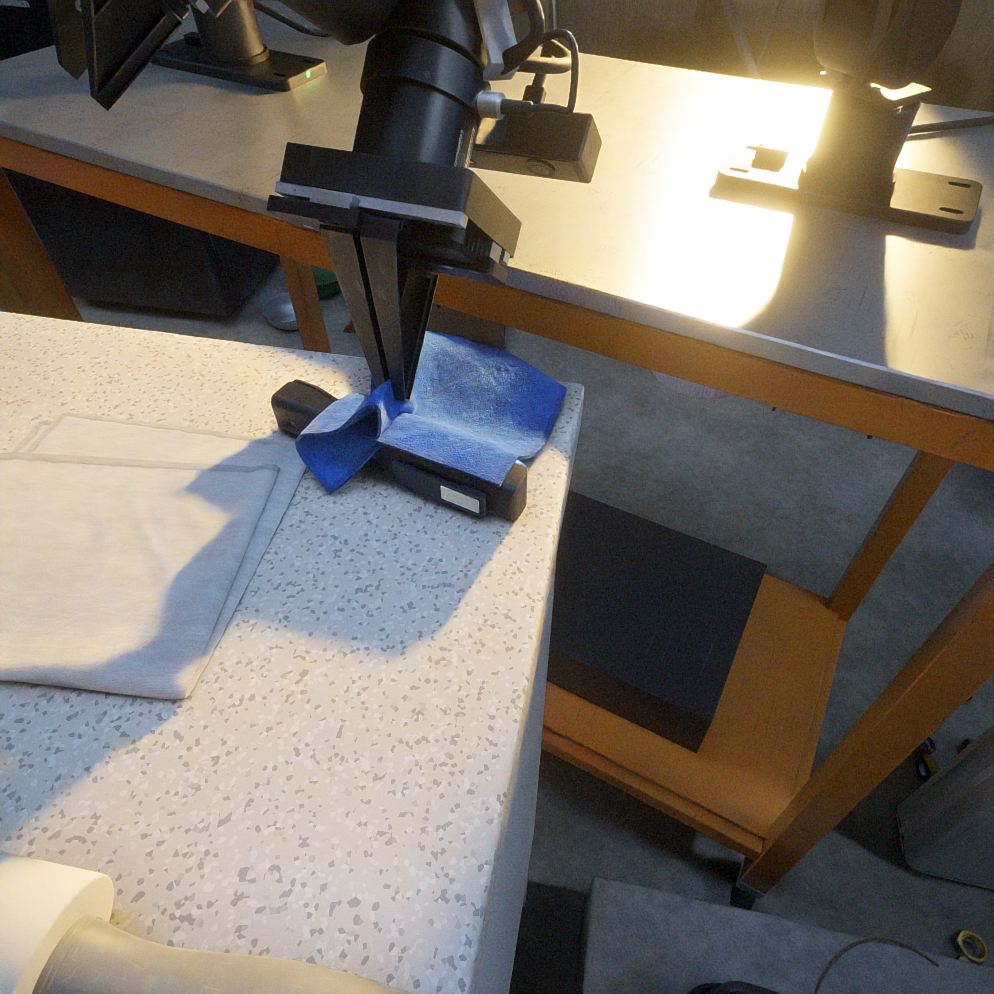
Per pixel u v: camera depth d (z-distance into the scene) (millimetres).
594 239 514
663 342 470
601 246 507
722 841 942
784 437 1749
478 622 338
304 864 267
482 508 371
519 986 988
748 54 1518
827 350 420
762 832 916
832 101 516
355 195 322
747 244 507
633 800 1155
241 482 396
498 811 280
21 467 405
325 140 637
